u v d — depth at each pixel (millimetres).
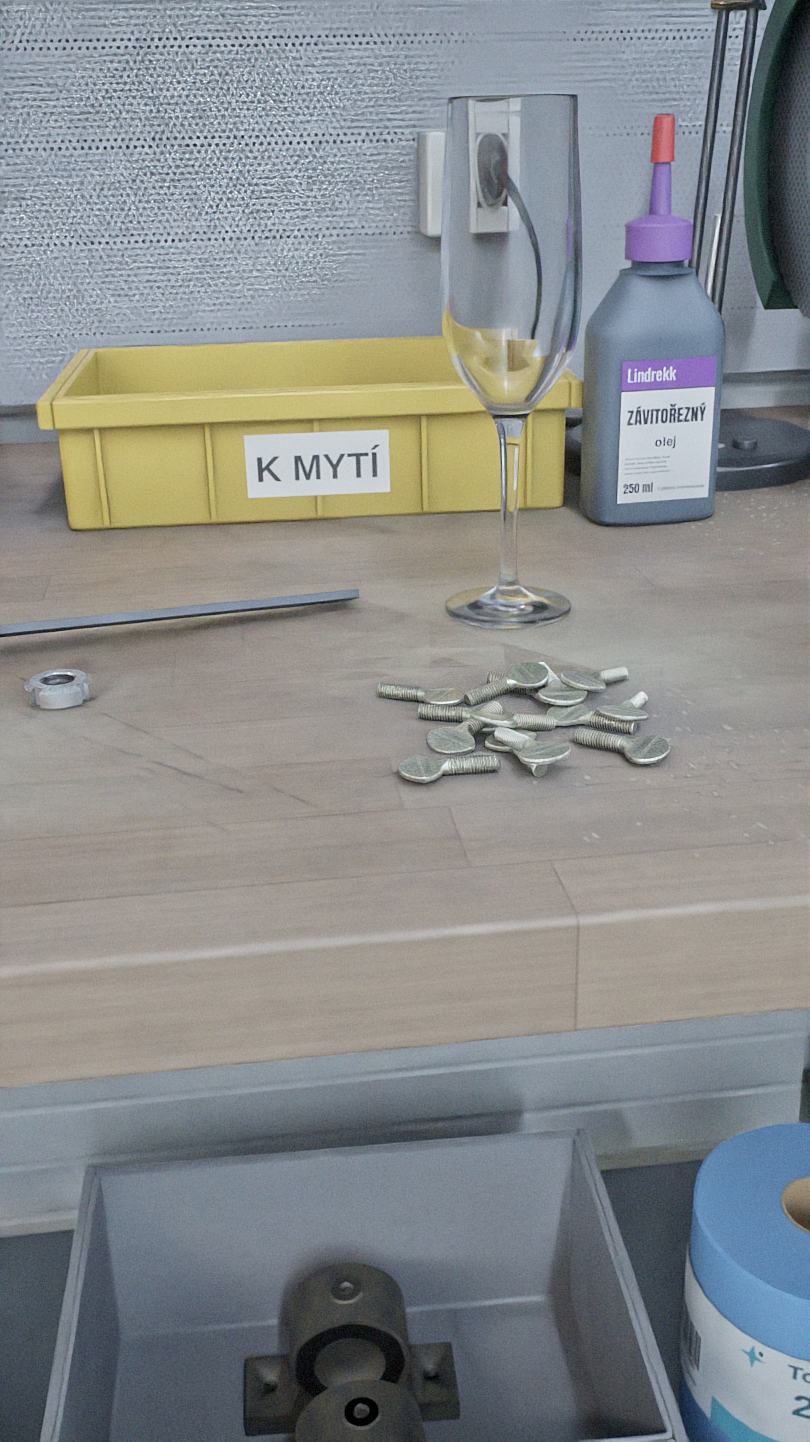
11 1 905
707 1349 993
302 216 967
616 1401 1011
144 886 414
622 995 405
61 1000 381
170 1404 1087
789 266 881
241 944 384
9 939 389
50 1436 870
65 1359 925
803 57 841
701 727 514
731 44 972
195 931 390
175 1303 1143
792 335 1088
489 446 790
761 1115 1390
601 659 580
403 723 523
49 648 609
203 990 386
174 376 933
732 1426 988
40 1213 1321
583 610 640
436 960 392
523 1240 1153
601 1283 1041
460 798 464
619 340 728
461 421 783
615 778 475
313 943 385
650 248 720
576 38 946
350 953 387
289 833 444
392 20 965
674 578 682
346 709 537
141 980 382
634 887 407
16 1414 1087
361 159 969
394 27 929
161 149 939
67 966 378
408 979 393
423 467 787
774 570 690
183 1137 1308
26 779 485
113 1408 1084
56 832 448
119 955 380
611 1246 1006
